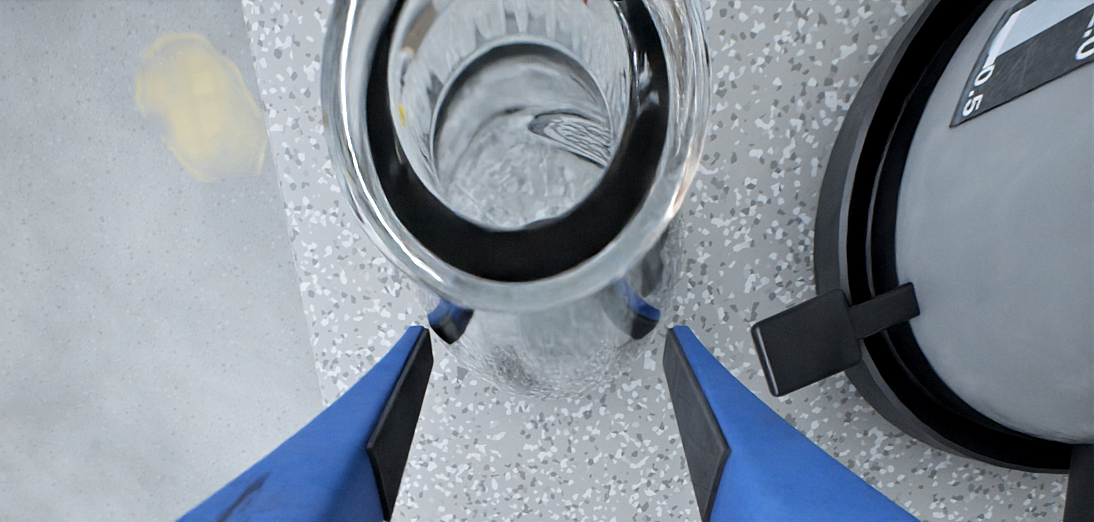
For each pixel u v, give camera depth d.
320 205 0.215
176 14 0.975
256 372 1.147
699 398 0.098
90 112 1.029
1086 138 0.117
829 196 0.193
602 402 0.230
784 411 0.226
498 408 0.233
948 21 0.172
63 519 1.277
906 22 0.183
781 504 0.072
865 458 0.229
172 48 0.990
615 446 0.234
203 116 1.018
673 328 0.124
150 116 1.024
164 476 1.228
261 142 1.024
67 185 1.069
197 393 1.169
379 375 0.105
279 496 0.075
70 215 1.084
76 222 1.087
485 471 0.242
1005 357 0.156
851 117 0.188
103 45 0.997
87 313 1.137
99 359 1.163
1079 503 0.172
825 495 0.073
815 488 0.075
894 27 0.187
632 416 0.230
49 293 1.130
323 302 0.226
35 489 1.260
